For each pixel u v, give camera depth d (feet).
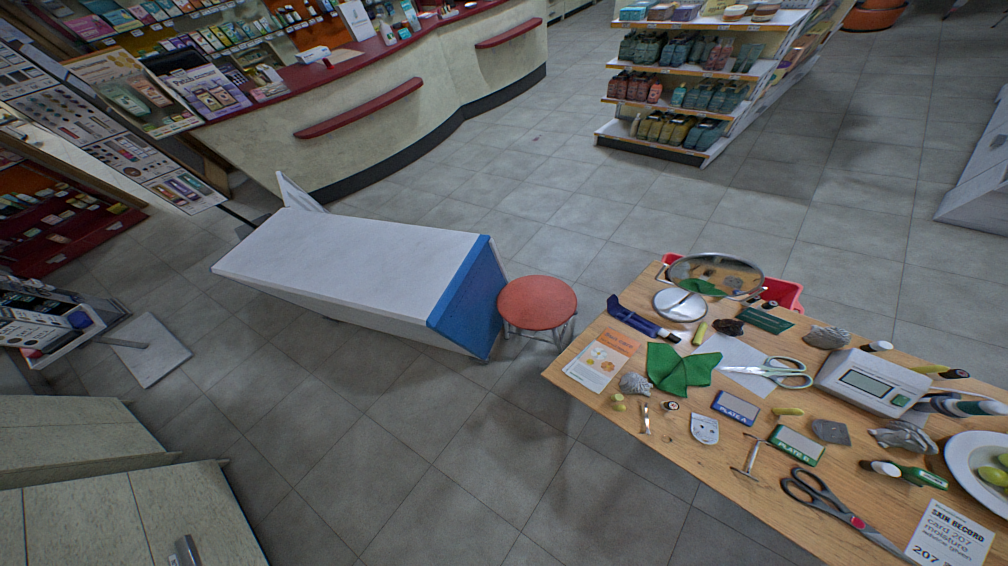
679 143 7.177
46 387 6.236
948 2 10.683
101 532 3.042
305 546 4.028
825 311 4.850
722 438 2.219
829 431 2.123
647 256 6.033
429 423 4.737
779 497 1.981
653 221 6.571
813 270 5.309
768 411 2.277
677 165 7.578
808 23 6.761
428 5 12.166
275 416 5.193
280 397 5.394
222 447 5.007
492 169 8.718
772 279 4.375
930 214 5.630
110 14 7.392
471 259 3.287
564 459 4.176
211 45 8.895
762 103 7.183
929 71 8.361
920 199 5.865
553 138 9.227
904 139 6.916
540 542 3.695
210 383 5.794
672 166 7.584
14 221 8.562
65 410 4.709
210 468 4.437
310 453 4.736
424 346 5.573
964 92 7.594
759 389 2.373
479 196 8.044
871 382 2.132
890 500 1.895
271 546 4.085
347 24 7.754
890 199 5.972
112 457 4.241
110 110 7.248
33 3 7.024
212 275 7.748
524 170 8.448
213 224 9.215
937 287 4.811
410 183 8.928
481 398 4.847
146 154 6.129
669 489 3.812
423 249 3.447
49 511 2.942
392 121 8.267
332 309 4.079
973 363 4.127
